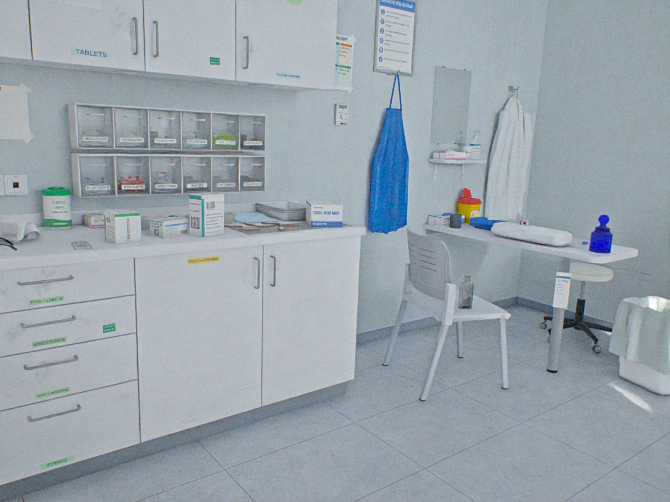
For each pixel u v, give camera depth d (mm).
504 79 4096
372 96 3374
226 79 2439
